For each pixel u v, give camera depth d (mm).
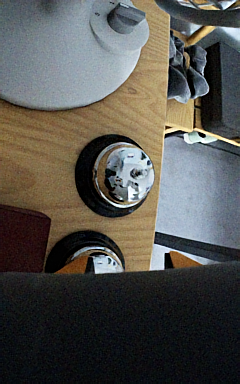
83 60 240
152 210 301
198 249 698
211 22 83
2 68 213
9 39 208
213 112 915
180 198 1471
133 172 236
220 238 1614
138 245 293
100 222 274
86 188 258
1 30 204
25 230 193
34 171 246
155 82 306
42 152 250
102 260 231
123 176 236
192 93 880
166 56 315
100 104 276
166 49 316
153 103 304
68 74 237
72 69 238
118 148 245
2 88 218
